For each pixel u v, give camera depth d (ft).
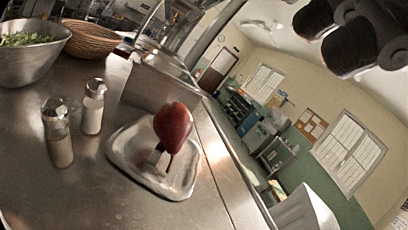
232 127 12.506
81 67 0.707
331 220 1.543
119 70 1.142
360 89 4.881
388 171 1.982
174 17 3.627
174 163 0.716
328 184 5.275
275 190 5.610
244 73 15.707
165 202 0.487
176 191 0.560
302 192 2.292
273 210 2.660
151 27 10.550
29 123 0.174
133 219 0.332
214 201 0.659
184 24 4.776
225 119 13.185
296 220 1.714
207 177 0.802
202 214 0.540
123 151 0.541
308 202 1.850
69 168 0.276
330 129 6.575
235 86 16.230
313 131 7.401
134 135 0.673
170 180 0.599
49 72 0.386
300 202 2.074
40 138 0.211
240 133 11.708
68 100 0.452
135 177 0.473
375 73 2.784
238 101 14.116
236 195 0.807
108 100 0.727
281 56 11.767
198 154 0.917
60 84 0.445
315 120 7.497
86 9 3.245
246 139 10.152
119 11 11.510
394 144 2.040
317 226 1.154
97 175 0.362
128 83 0.775
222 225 0.535
